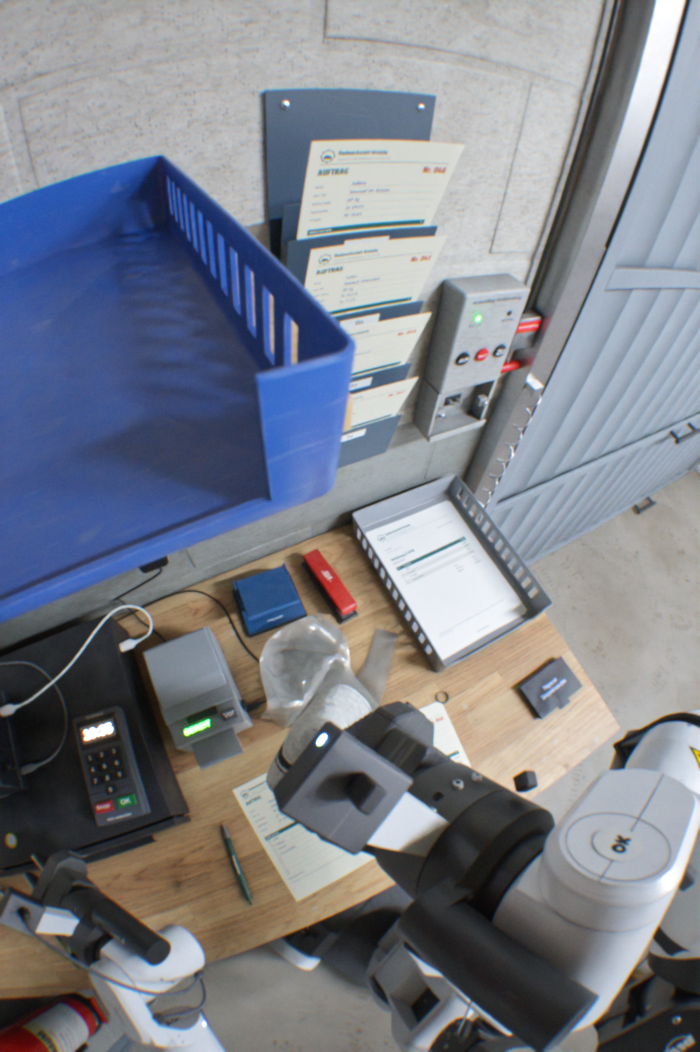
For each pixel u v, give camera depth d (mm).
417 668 771
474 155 376
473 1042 350
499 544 1524
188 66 209
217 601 810
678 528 2194
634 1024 181
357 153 280
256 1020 957
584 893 124
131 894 526
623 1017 207
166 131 250
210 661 657
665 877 118
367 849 243
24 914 261
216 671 650
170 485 158
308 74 252
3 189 218
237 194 327
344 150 273
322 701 463
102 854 538
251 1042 899
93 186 253
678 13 181
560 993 102
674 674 1732
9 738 527
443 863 184
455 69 280
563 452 1116
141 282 244
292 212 335
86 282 247
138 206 285
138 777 541
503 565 886
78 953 298
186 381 190
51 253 276
